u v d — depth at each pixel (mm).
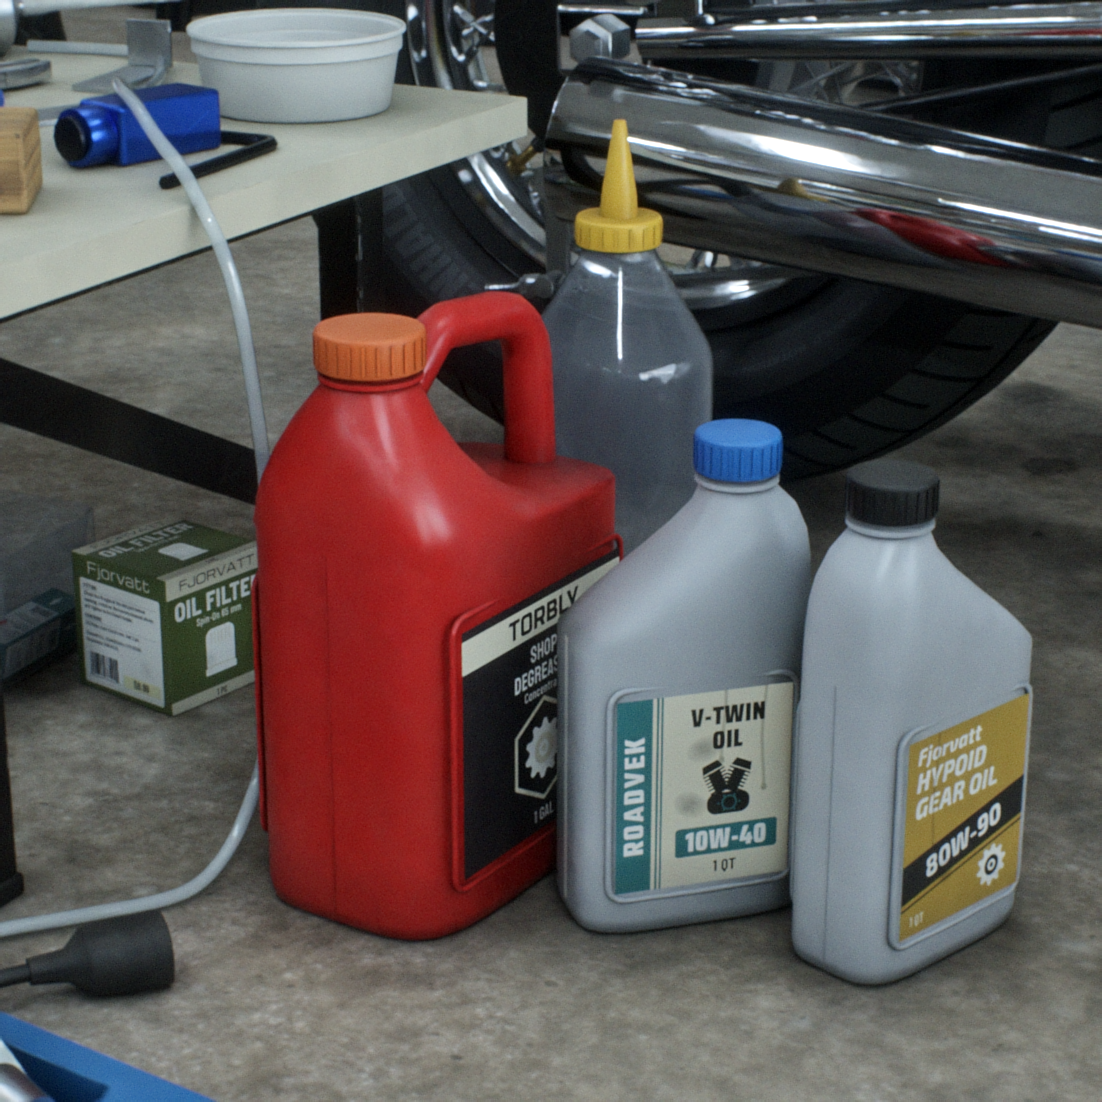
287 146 1311
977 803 1180
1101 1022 1149
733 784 1207
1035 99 1564
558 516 1216
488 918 1238
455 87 1828
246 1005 1161
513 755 1222
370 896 1210
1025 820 1338
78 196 1202
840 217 1454
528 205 1831
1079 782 1381
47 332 2218
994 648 1160
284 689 1203
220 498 1812
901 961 1174
